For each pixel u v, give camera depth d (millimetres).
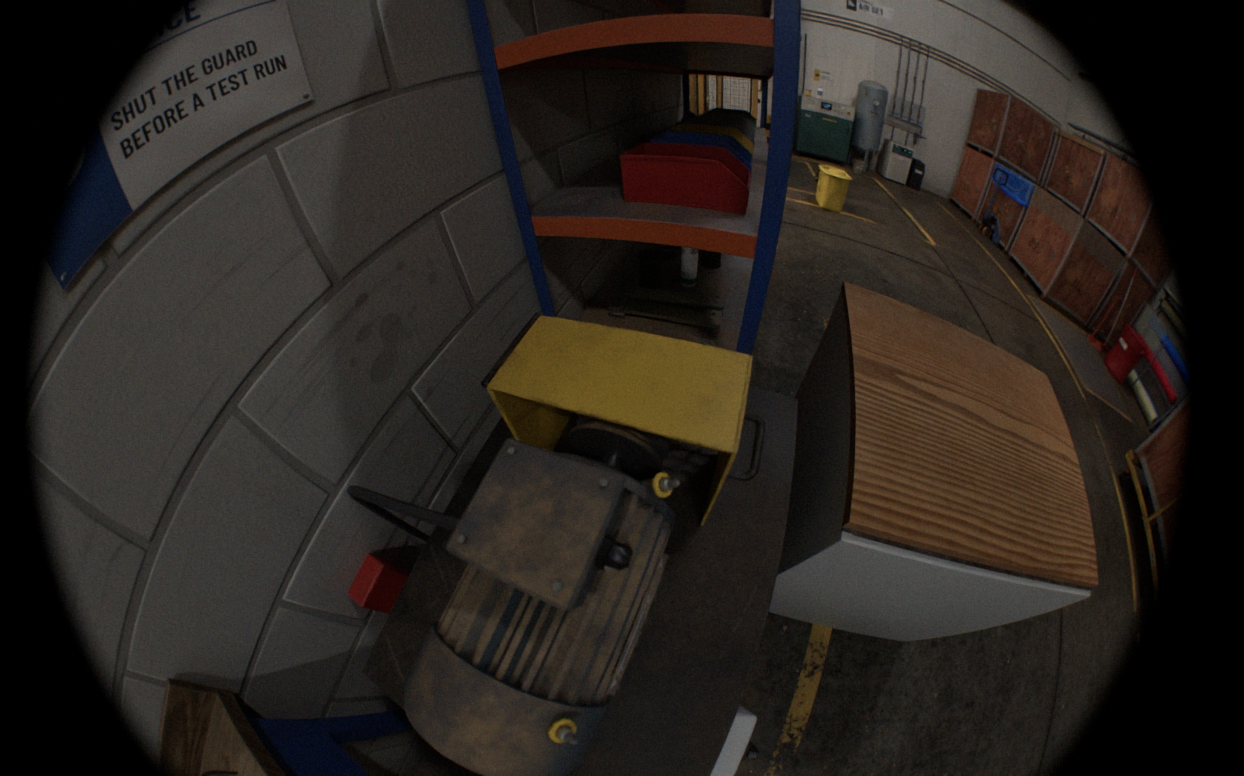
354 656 409
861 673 692
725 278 1092
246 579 235
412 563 565
